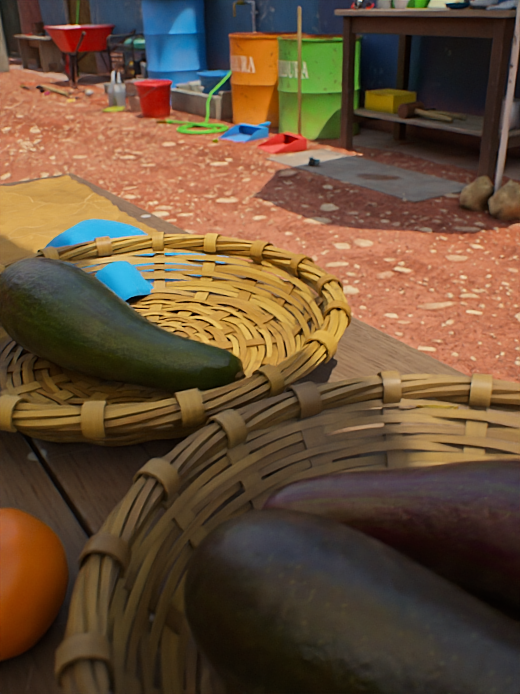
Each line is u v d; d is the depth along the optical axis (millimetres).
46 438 397
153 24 5709
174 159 3986
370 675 205
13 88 7598
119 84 5867
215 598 234
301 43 4178
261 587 225
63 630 291
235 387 374
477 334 1873
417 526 279
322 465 363
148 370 425
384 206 3021
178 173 3682
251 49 4644
